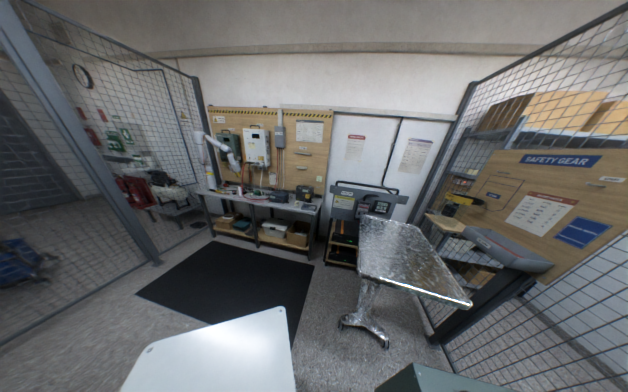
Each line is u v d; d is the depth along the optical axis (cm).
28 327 83.8
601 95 76.6
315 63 131.6
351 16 112.5
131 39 153.9
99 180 103.8
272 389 32.9
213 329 42.6
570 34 60.9
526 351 108.4
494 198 82.3
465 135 127.5
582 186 51.3
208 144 187.8
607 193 45.9
